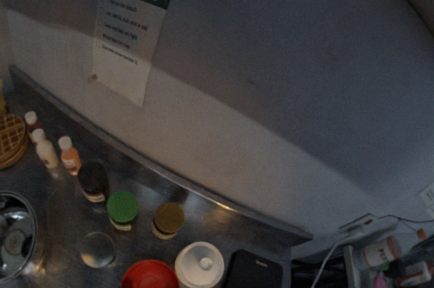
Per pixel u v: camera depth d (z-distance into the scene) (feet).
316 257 2.055
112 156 1.194
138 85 0.878
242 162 1.082
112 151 1.149
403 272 1.165
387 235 1.388
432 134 0.615
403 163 0.790
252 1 0.539
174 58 0.753
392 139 0.725
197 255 0.945
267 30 0.599
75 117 1.066
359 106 0.684
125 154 1.124
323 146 0.873
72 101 1.110
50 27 0.708
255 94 0.787
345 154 0.868
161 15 0.622
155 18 0.634
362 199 1.073
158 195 1.352
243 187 1.243
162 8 0.601
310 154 0.926
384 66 0.538
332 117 0.758
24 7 0.598
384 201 1.039
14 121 0.840
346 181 0.993
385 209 1.098
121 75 0.859
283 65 0.673
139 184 1.329
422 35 0.389
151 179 1.240
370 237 1.456
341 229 1.347
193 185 1.235
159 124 1.038
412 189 0.895
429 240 1.200
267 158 1.016
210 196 1.237
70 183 0.995
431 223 1.121
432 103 0.528
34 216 0.573
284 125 0.853
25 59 0.928
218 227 1.402
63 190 0.929
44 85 1.080
